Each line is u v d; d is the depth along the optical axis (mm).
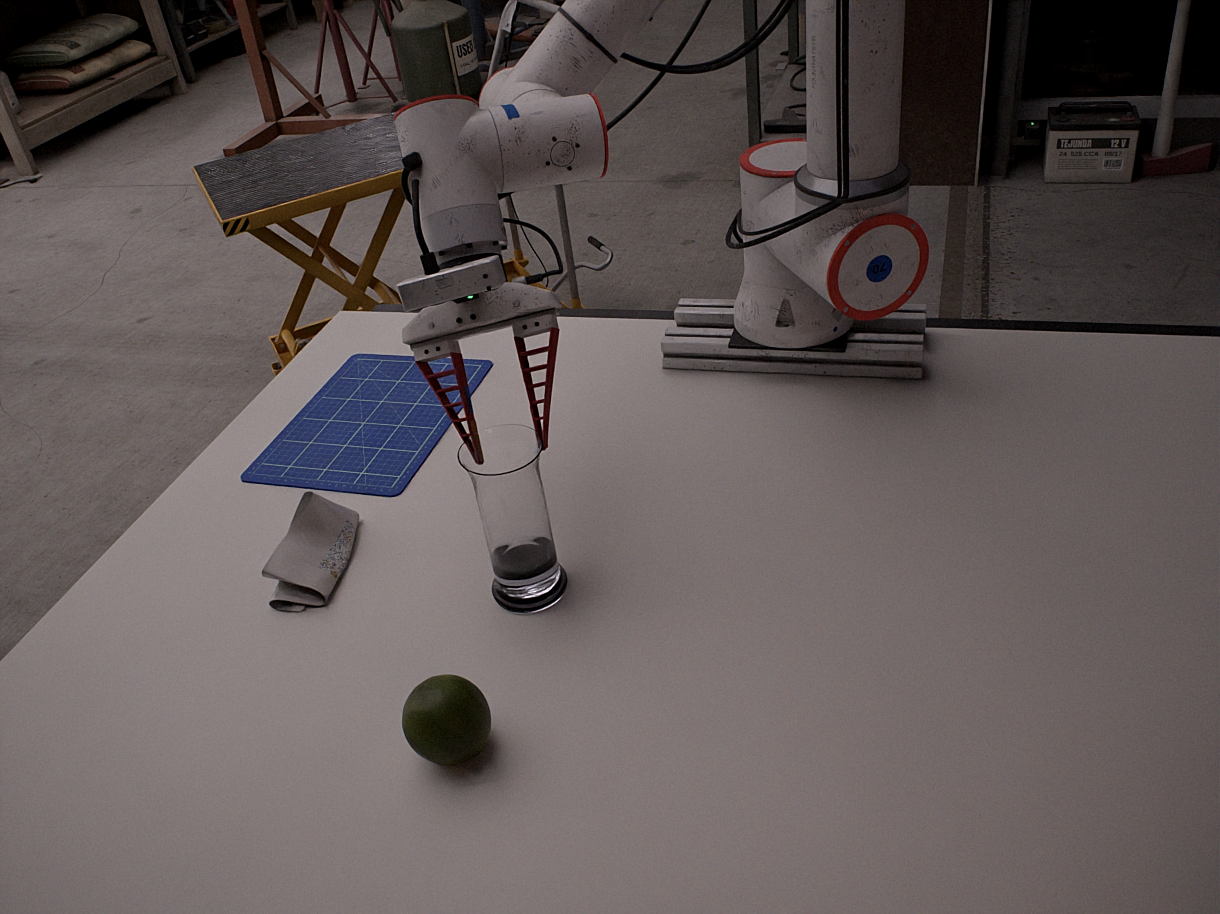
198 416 2798
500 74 1070
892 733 829
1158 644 867
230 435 1336
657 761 836
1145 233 2976
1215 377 1168
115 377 3051
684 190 3674
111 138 5233
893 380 1246
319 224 3856
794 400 1237
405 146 942
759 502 1089
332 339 1522
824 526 1045
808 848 756
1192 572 929
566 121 950
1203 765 768
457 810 822
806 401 1233
